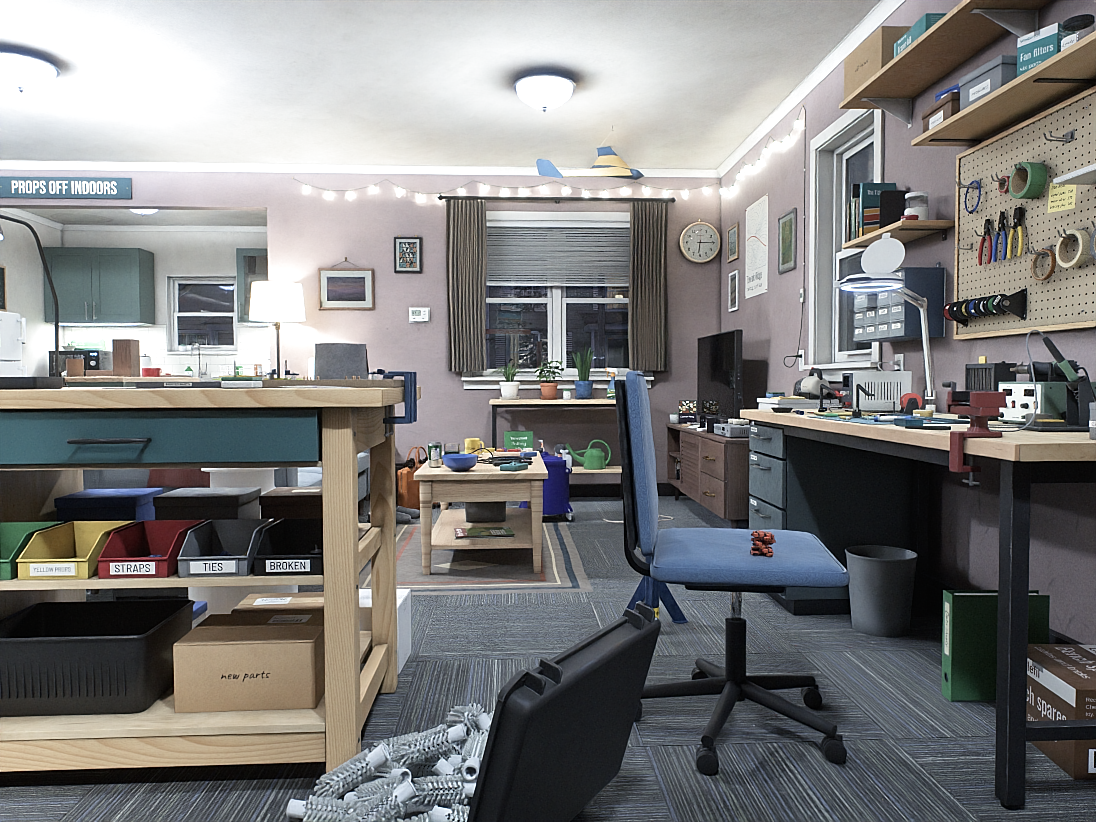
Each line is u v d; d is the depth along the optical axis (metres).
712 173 5.848
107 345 7.882
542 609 3.000
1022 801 1.587
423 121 4.733
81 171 5.610
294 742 1.642
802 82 4.118
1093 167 1.965
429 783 1.451
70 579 1.609
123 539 1.713
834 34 3.560
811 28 3.498
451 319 5.704
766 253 4.848
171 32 3.517
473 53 3.753
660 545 1.972
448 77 4.049
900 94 3.051
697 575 1.758
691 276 5.887
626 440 1.813
